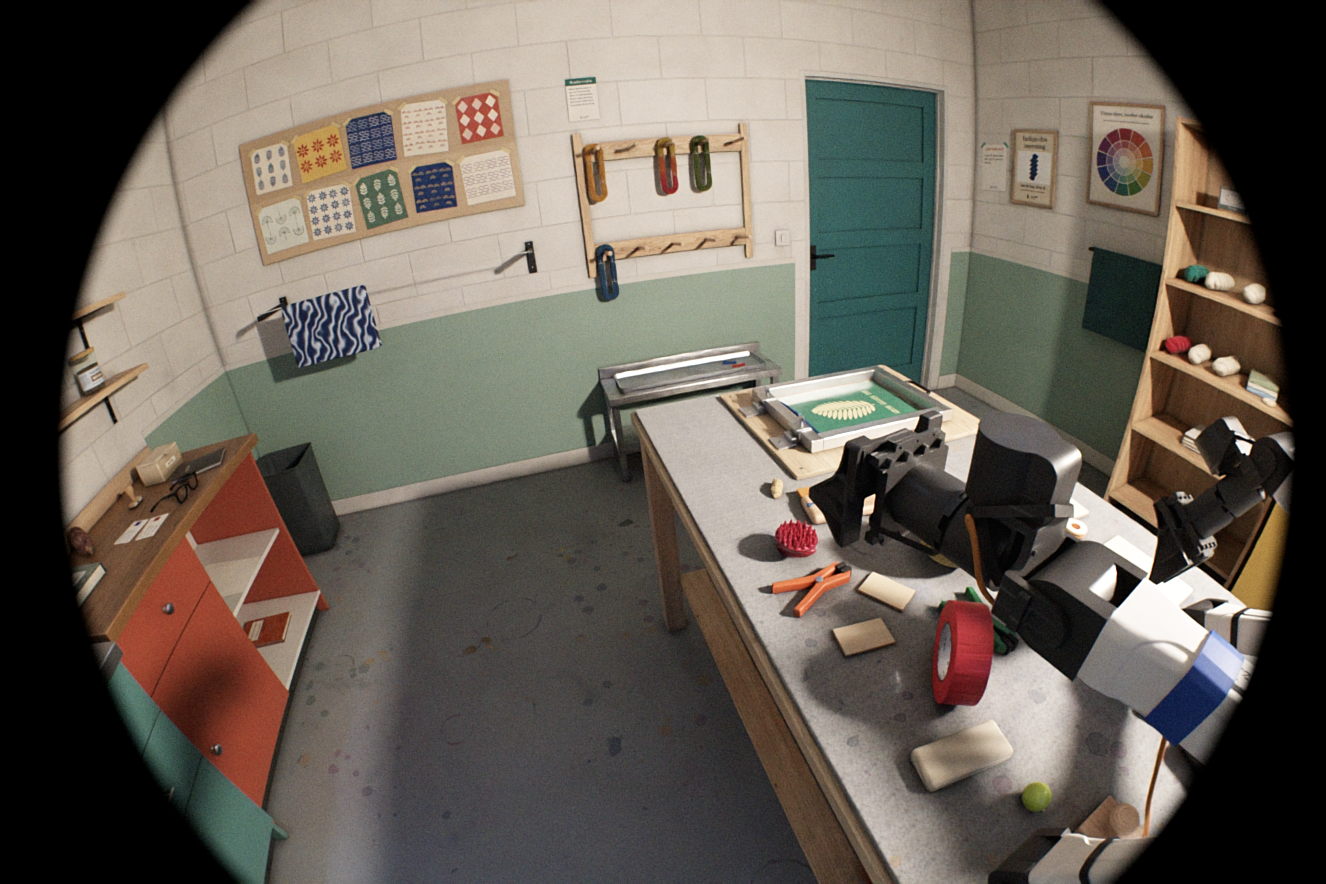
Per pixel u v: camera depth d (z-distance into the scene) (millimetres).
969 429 1289
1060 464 276
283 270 2158
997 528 329
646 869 1170
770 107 2474
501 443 2913
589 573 2260
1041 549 303
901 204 3016
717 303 2901
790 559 951
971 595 794
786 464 1219
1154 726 217
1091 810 454
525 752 1510
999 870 343
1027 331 2891
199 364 2012
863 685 696
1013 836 460
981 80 2594
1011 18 2175
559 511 2692
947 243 3125
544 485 2927
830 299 3185
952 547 355
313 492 2401
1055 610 268
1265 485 404
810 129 2652
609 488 2848
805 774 1159
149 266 1613
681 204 2601
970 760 544
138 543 1077
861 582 879
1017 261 2824
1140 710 226
